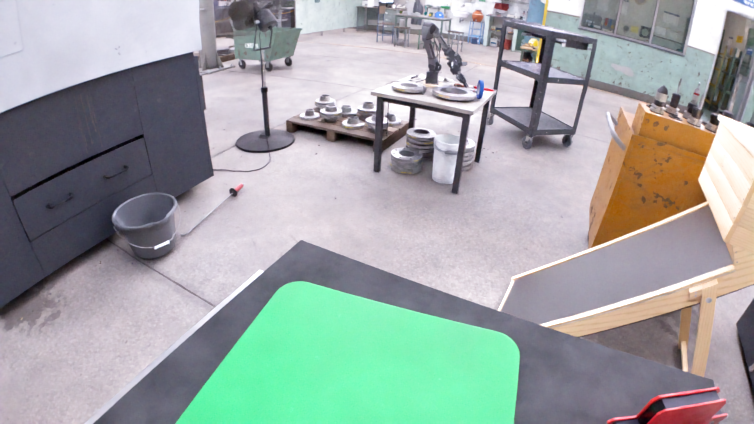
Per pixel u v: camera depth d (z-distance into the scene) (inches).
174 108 78.70
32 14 43.19
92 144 63.20
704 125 52.24
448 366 13.20
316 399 11.85
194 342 13.43
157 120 75.62
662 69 217.98
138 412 10.68
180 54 73.94
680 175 53.69
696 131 49.83
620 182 59.59
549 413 11.58
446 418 11.45
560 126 132.75
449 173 102.37
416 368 13.10
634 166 57.16
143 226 64.91
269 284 16.42
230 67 229.66
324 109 129.44
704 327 35.81
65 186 60.07
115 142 67.84
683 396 8.35
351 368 12.99
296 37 220.80
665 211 57.59
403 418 11.43
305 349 13.56
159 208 76.31
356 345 13.86
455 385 12.52
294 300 15.61
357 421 11.27
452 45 328.09
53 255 60.83
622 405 11.62
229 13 94.26
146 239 67.53
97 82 60.02
